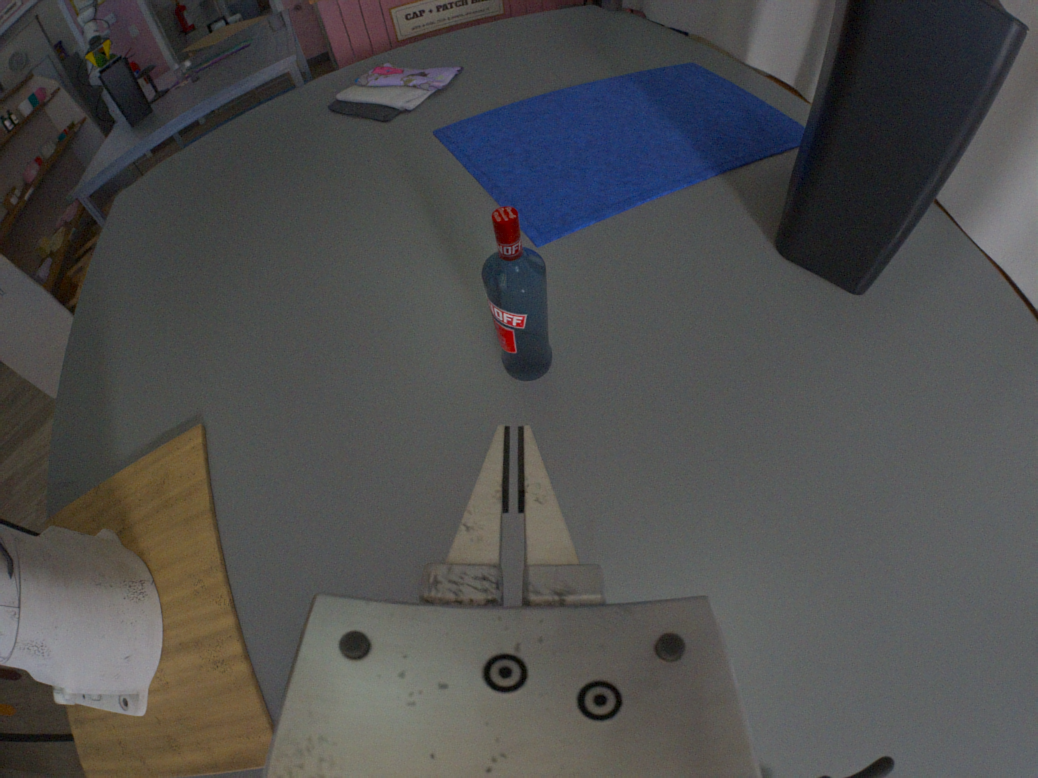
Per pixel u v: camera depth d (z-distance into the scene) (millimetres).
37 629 144
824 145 283
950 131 192
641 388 345
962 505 257
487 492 129
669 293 388
